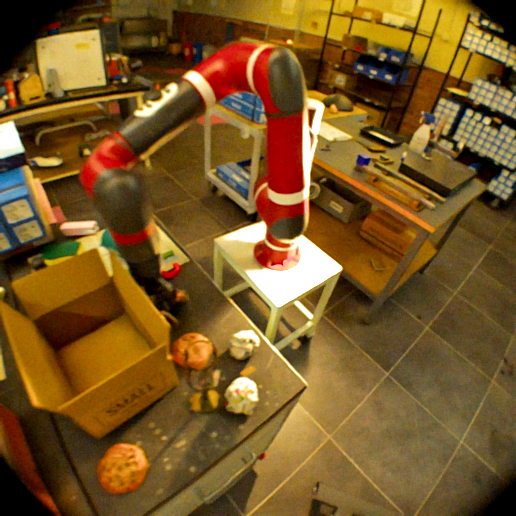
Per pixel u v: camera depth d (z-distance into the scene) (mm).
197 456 526
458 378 1575
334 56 4544
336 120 2061
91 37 1845
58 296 563
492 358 1700
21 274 761
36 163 2178
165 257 888
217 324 744
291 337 1407
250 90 596
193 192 2565
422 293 2038
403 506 1091
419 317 1872
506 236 2817
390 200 1302
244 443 593
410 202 1292
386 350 1659
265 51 528
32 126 2820
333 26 4444
